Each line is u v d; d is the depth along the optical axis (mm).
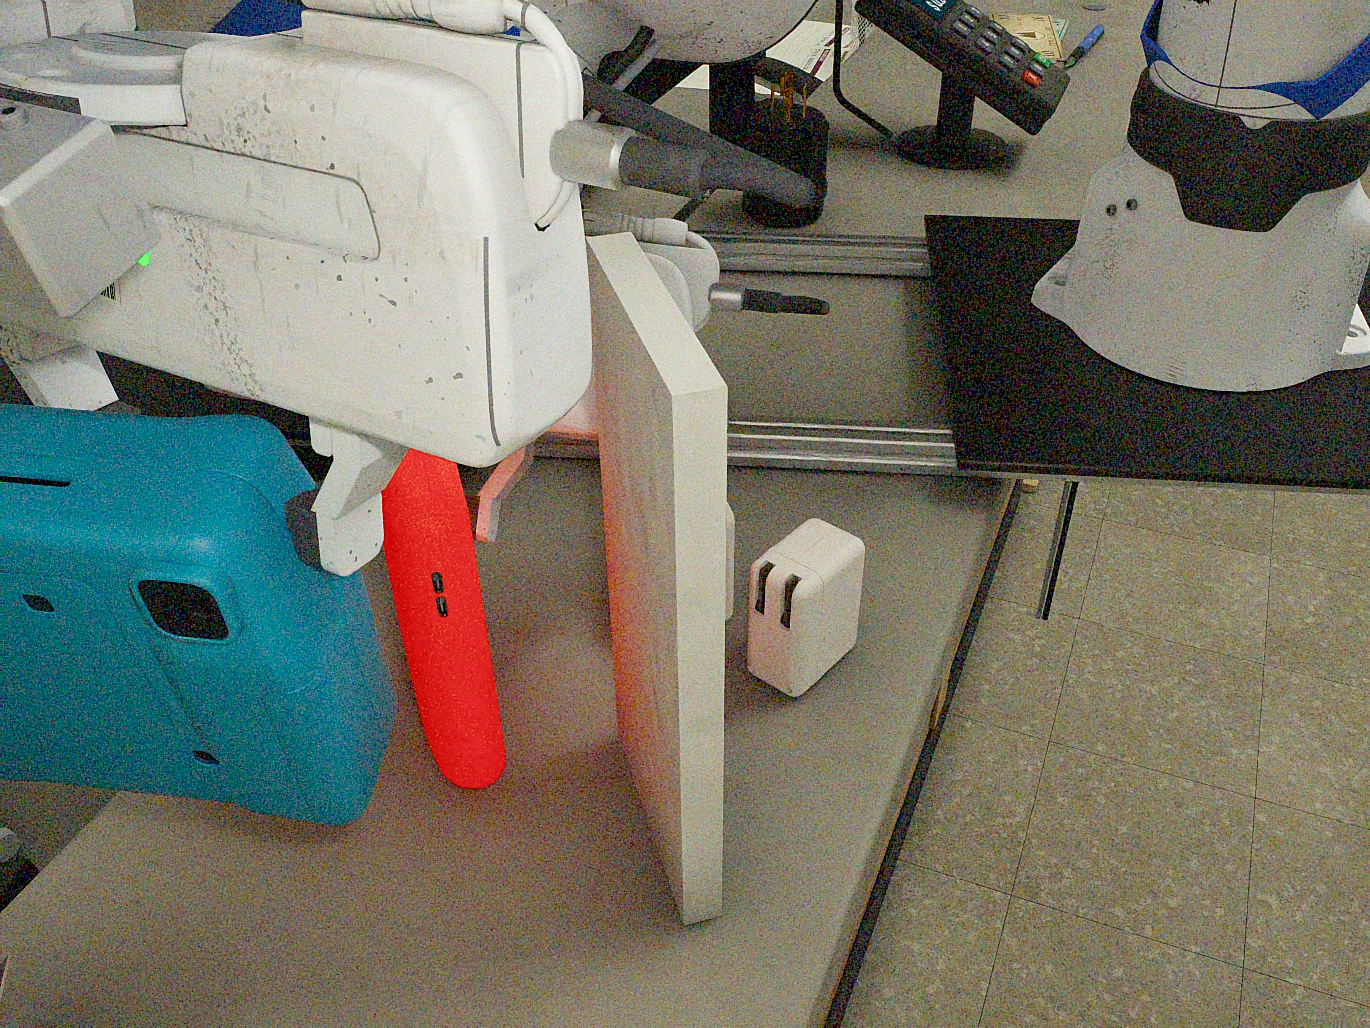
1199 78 582
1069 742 1899
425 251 224
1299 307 628
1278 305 625
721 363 725
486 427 236
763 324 762
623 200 1314
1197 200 605
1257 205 592
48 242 195
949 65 915
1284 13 544
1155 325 646
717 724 365
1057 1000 1554
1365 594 2164
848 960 1482
